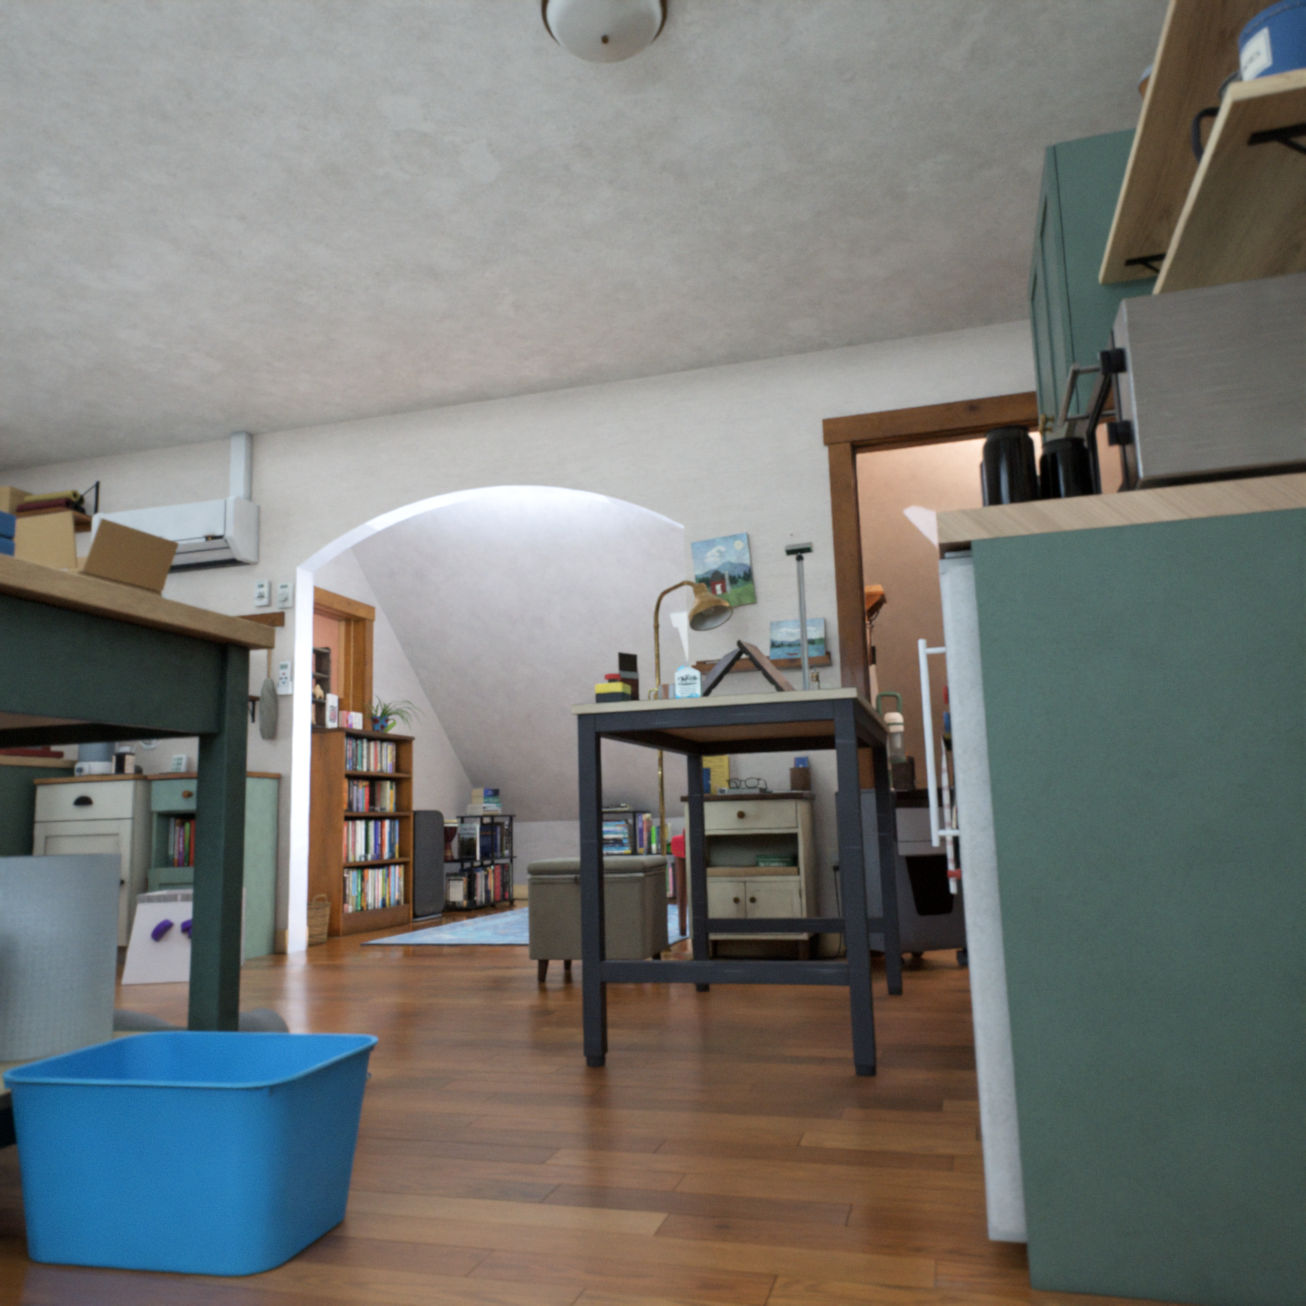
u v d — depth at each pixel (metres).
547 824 7.837
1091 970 1.216
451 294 3.880
